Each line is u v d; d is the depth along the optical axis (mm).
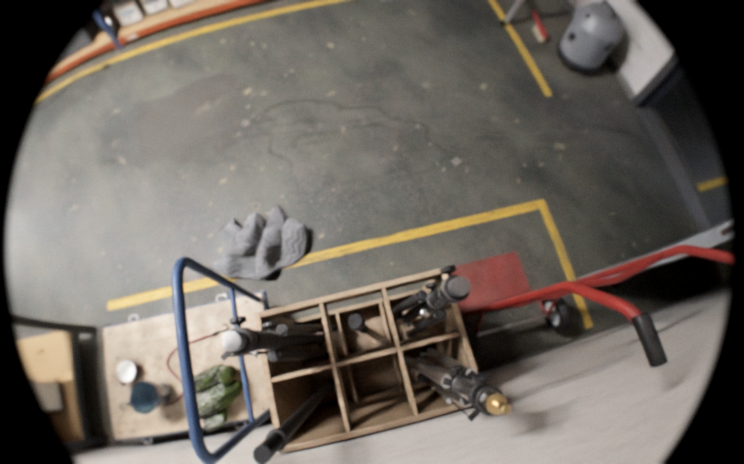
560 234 1723
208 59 2126
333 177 1838
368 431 914
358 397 1456
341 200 1797
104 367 1549
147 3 2069
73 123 2015
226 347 541
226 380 1239
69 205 1825
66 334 1413
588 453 466
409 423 952
